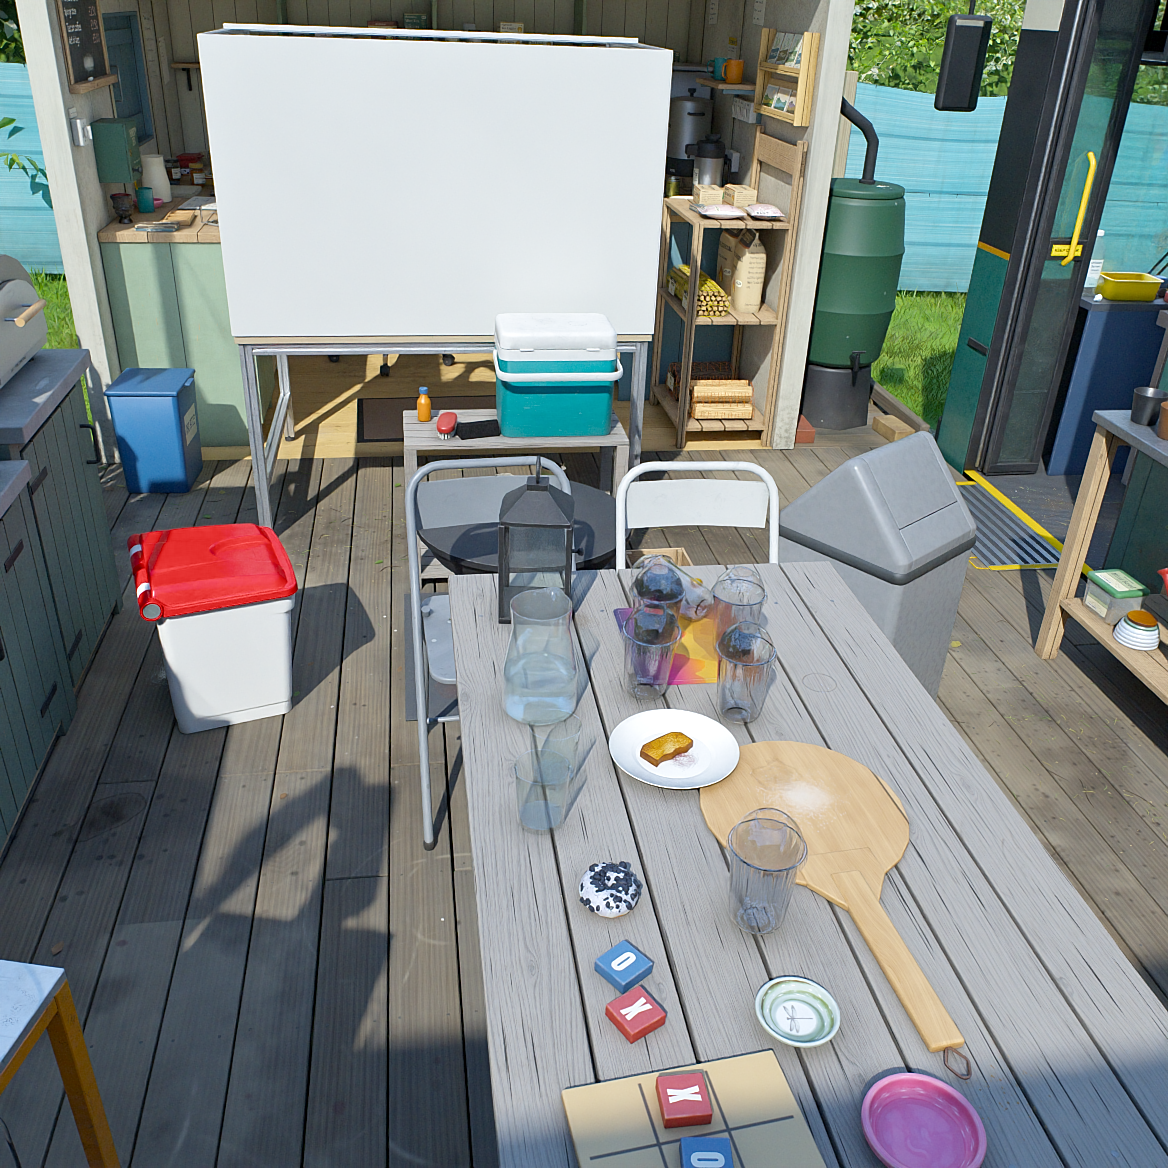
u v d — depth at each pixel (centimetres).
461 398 532.7
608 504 317.8
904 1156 108.4
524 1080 115.5
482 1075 199.9
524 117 332.6
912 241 879.3
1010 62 864.6
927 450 264.9
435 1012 212.0
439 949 226.1
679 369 509.8
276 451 409.7
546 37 370.1
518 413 341.5
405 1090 196.5
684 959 131.1
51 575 276.6
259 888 239.2
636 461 396.4
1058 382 453.7
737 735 171.9
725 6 532.2
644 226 354.3
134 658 318.4
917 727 175.7
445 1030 208.4
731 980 128.5
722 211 444.1
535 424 344.2
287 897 237.2
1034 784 282.5
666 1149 107.6
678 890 141.3
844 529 255.6
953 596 273.0
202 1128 188.2
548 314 349.8
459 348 366.7
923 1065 119.0
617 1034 121.1
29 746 256.3
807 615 206.7
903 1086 114.4
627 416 520.5
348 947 225.5
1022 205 421.6
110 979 215.6
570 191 345.3
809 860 145.6
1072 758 293.2
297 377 553.3
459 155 334.9
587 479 450.4
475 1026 209.4
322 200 335.0
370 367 572.5
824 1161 108.6
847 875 142.9
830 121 423.2
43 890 235.9
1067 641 348.5
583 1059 118.1
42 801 261.5
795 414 481.9
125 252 422.9
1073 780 284.7
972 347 463.5
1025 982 129.8
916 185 858.6
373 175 333.8
